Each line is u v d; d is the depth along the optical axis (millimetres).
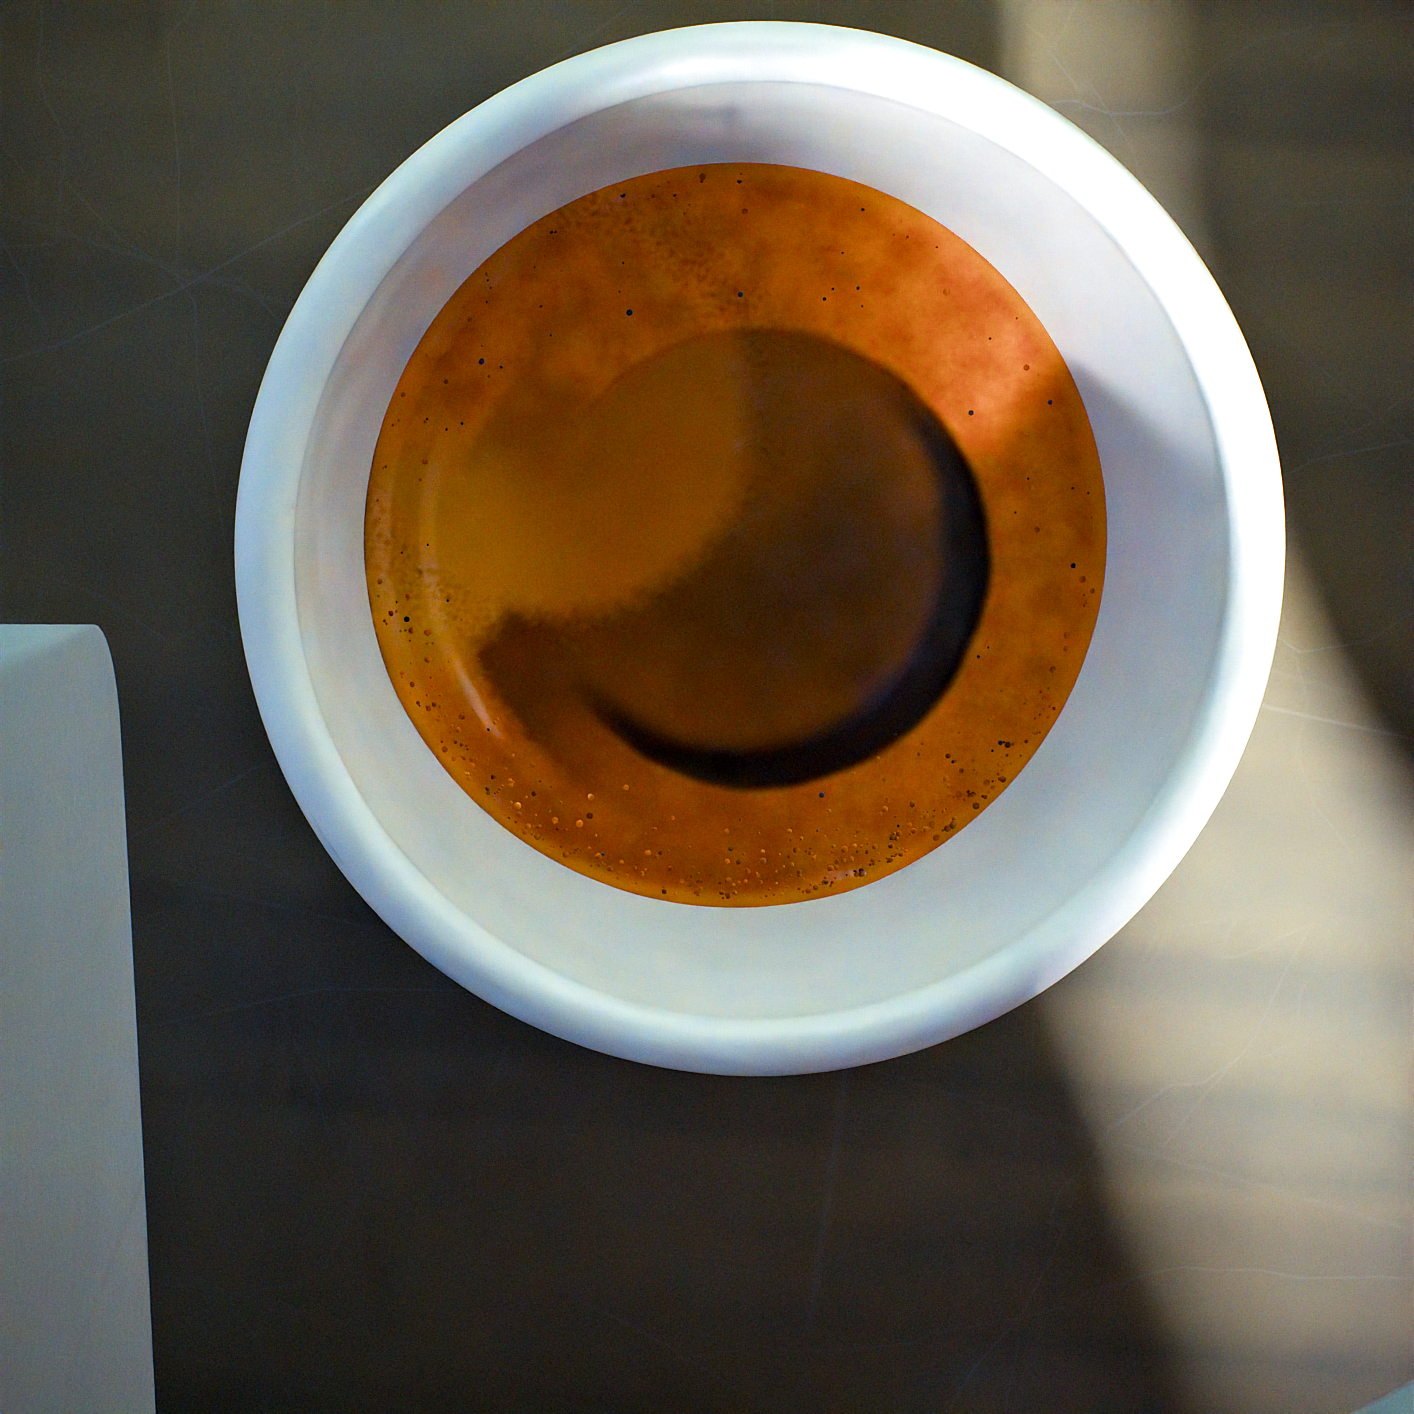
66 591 232
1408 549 239
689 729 209
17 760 94
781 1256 241
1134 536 205
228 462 232
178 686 233
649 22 231
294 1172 238
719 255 205
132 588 232
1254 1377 244
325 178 230
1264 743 239
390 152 230
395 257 185
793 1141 240
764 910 209
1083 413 208
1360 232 236
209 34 229
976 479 208
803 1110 240
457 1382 240
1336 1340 245
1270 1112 242
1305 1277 244
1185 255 188
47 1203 99
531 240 204
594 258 205
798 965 201
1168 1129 242
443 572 207
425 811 200
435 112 230
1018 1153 241
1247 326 236
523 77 230
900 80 185
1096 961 240
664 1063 191
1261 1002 241
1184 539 198
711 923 207
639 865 209
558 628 208
